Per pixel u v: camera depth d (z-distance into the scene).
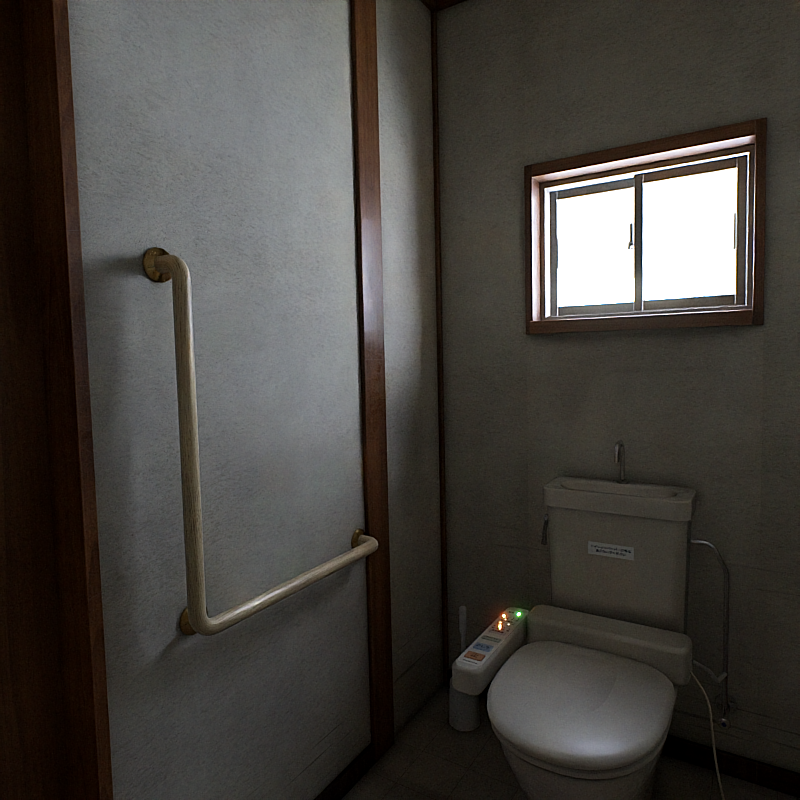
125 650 1.134
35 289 1.090
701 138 1.693
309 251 1.575
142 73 1.147
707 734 1.804
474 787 1.742
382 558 1.871
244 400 1.385
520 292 2.027
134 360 1.141
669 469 1.811
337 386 1.687
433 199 2.158
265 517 1.449
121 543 1.123
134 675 1.151
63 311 1.033
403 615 2.018
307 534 1.584
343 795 1.714
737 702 1.754
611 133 1.835
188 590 1.173
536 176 1.958
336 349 1.680
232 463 1.356
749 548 1.710
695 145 1.703
